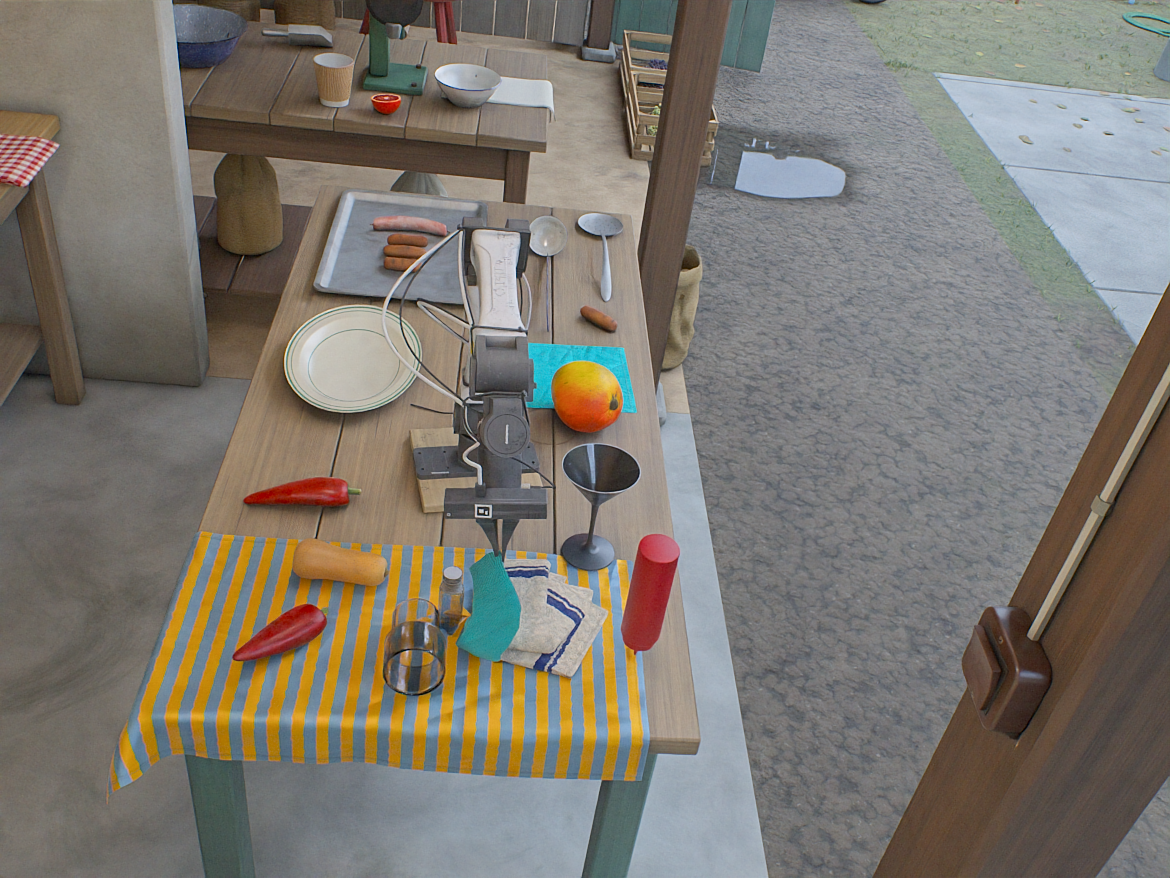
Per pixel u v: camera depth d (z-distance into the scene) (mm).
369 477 1790
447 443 1859
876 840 2270
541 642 1511
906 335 3880
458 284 2287
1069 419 3595
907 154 5190
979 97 5954
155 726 1394
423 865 2097
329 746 1430
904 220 4618
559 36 5597
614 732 1458
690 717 1496
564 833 2188
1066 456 3430
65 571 2547
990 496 3221
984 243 4544
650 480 1876
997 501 3207
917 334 3896
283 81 2997
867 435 3380
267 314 3468
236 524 1668
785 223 4450
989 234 4618
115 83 2598
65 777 2143
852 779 2381
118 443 2911
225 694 1426
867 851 2248
